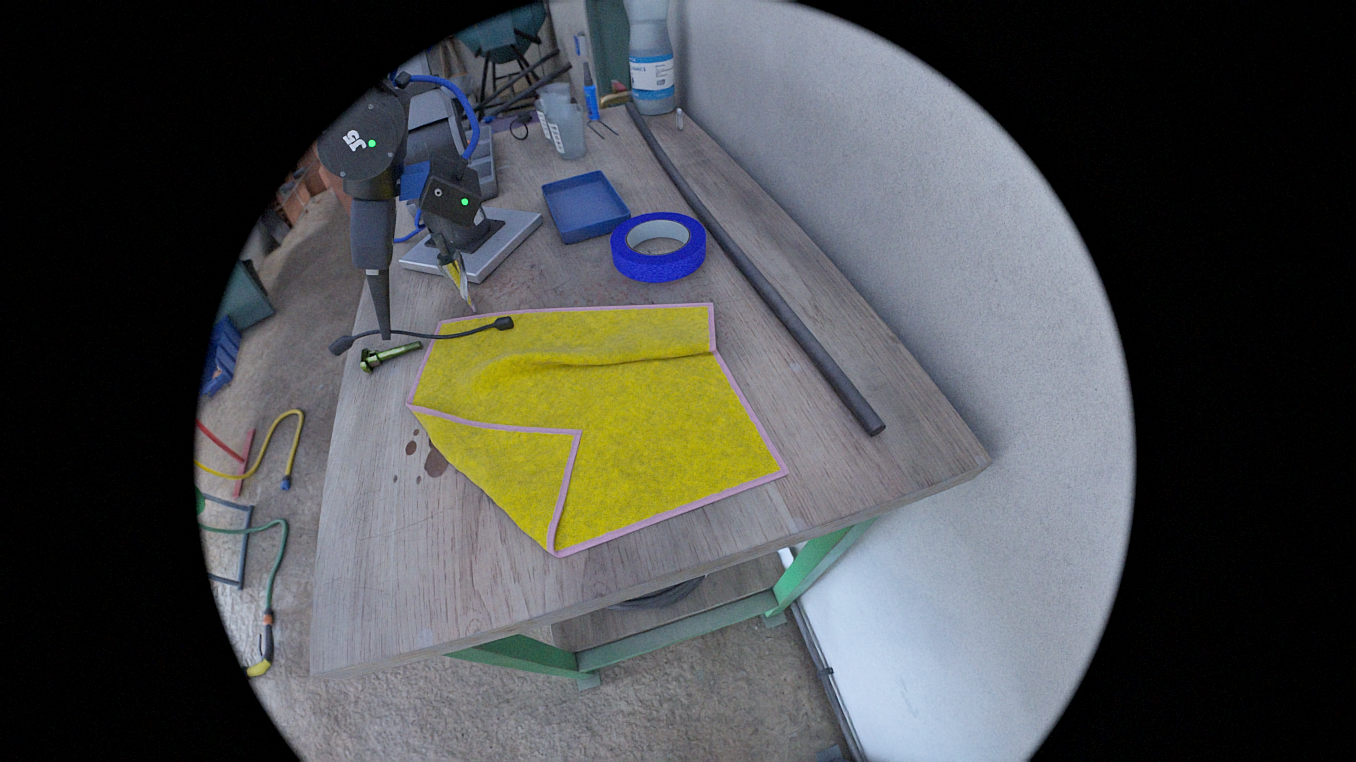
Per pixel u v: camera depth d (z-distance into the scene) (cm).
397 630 29.6
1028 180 23.8
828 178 46.9
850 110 38.9
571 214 57.5
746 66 53.9
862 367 39.9
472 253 51.9
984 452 34.3
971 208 30.2
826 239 51.6
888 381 38.9
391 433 39.4
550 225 56.8
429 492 35.6
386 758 92.6
